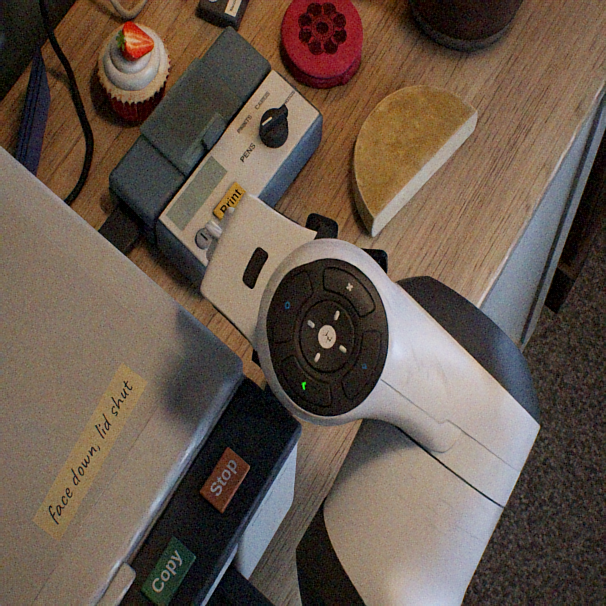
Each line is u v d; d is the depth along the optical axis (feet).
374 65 4.424
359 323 2.537
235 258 3.041
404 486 2.650
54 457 3.370
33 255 3.550
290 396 2.567
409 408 2.589
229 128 4.152
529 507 6.508
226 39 4.266
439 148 4.215
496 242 4.226
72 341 3.474
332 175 4.285
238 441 3.472
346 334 2.541
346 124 4.348
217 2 4.417
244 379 3.541
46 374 3.442
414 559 2.646
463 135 4.299
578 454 6.605
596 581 6.399
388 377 2.551
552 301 6.795
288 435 3.482
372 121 4.246
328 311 2.550
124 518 3.327
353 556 2.667
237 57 4.246
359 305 2.539
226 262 3.046
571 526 6.484
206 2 4.416
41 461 3.365
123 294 3.524
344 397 2.540
